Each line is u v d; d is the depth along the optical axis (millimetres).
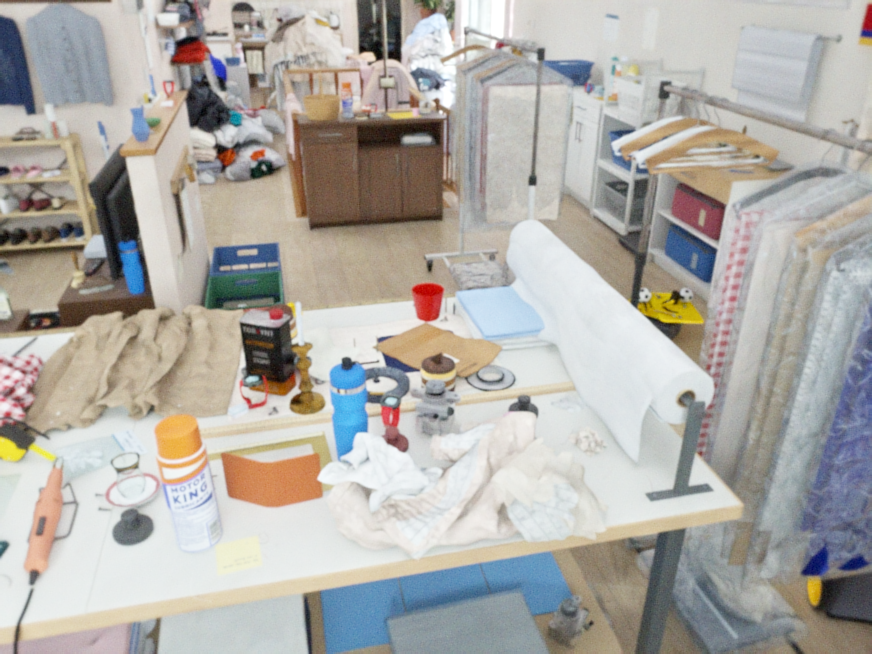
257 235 5374
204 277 4065
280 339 1646
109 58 4742
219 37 9548
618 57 6000
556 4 7152
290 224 5603
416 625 1749
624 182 5651
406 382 1745
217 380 1779
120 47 4728
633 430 1448
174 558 1247
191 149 4062
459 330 2026
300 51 7785
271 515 1345
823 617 2231
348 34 11715
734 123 4577
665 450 1528
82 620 1142
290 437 1560
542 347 1939
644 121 4915
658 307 3878
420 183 5483
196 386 1747
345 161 5278
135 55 5043
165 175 3036
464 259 4943
